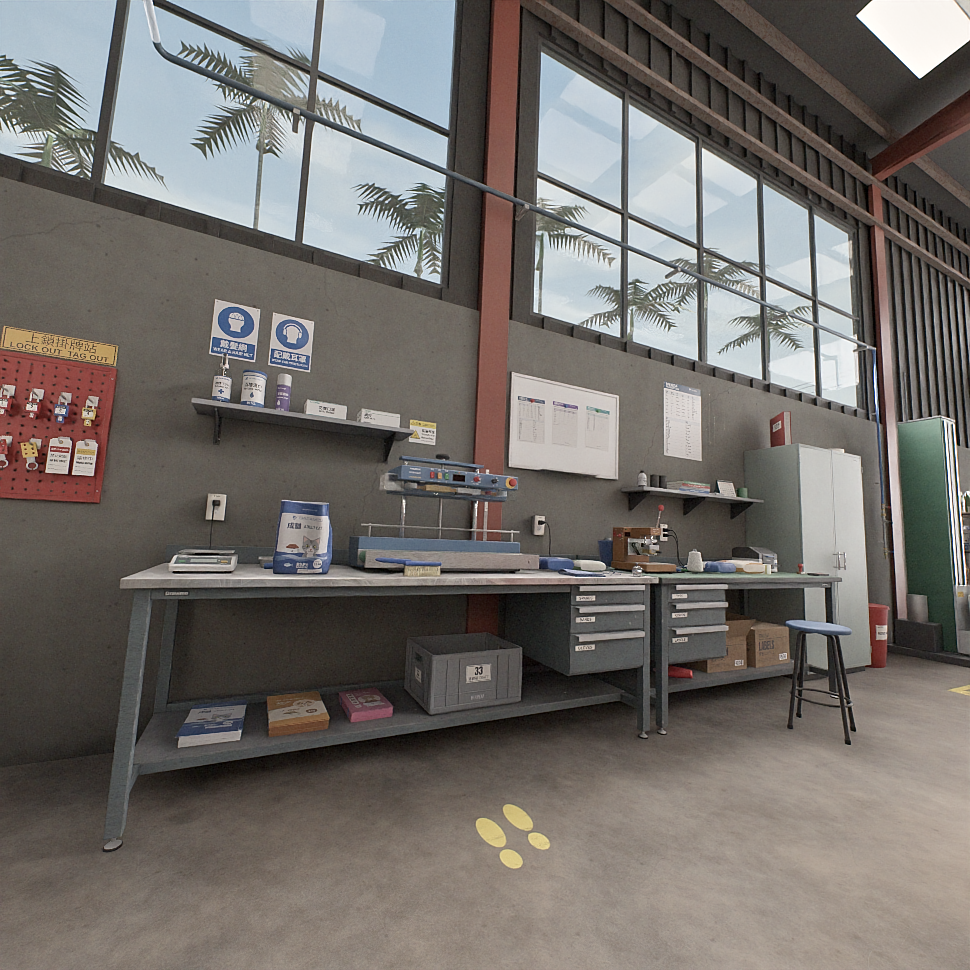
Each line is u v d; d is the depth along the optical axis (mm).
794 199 4793
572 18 3505
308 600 2302
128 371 2050
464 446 2757
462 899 1217
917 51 4425
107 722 1918
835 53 4415
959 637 4180
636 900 1238
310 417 2165
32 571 1853
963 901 1283
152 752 1583
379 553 1915
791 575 3041
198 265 2207
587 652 2152
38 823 1452
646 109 3867
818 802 1758
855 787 1881
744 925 1171
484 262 2892
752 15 4041
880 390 5091
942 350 5971
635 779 1873
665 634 2380
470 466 2429
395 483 2041
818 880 1341
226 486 2183
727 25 4182
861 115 4880
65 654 1877
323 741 1763
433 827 1512
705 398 3766
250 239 2358
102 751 1904
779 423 3851
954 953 1113
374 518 2483
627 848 1448
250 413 2103
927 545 4471
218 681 2104
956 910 1249
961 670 3893
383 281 2658
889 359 5167
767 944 1117
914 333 5655
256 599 2200
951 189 5814
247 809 1568
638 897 1249
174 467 2097
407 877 1287
